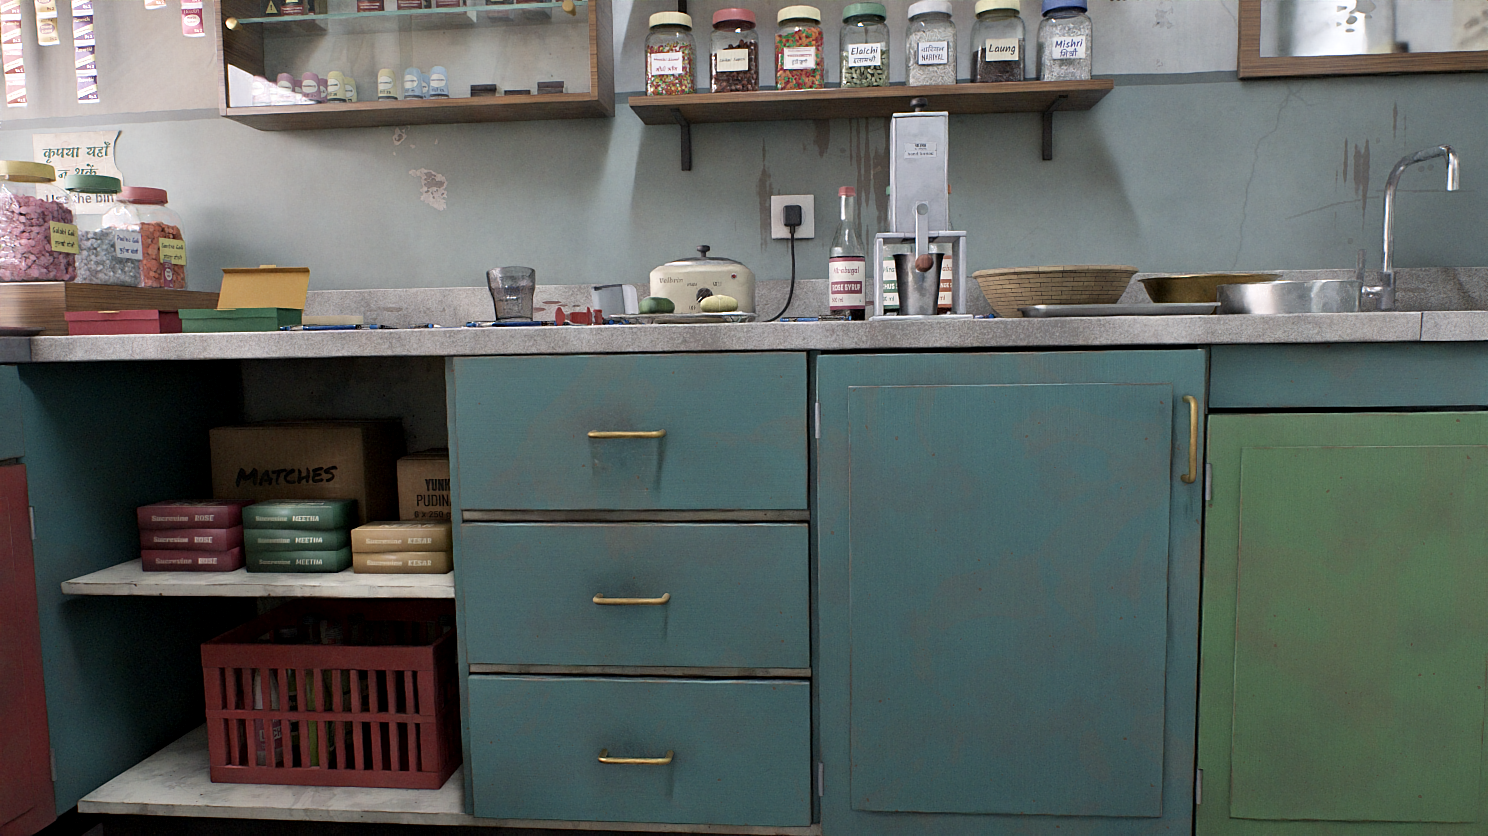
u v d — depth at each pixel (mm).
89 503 1710
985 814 1492
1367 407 1519
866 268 2022
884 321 1437
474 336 1492
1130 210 1966
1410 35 1868
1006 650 1462
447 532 1641
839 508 1469
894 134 1541
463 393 1502
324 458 1877
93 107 2134
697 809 1531
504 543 1519
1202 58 1928
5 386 1512
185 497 1968
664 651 1512
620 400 1482
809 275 2033
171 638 1922
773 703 1505
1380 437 1392
